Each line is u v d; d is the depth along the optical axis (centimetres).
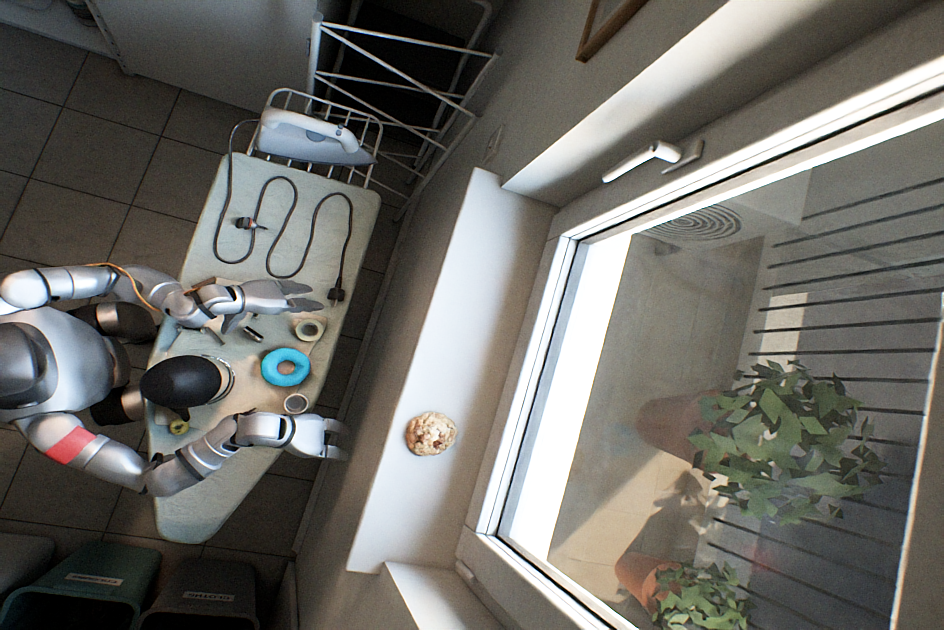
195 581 175.9
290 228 131.2
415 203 226.0
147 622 158.6
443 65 190.1
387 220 227.1
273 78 180.2
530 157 101.0
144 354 199.1
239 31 158.1
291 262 130.7
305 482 210.7
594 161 94.0
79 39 190.3
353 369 218.0
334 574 136.8
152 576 175.3
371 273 223.7
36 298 96.0
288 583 188.4
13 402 91.8
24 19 186.3
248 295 110.9
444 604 86.5
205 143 210.2
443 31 191.3
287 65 170.5
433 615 81.2
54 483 188.7
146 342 196.2
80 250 196.1
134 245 200.9
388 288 219.8
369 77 229.8
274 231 130.2
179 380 109.3
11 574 154.6
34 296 95.7
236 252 127.5
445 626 78.2
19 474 186.2
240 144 213.7
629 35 76.6
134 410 134.6
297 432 102.3
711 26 59.0
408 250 205.7
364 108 205.1
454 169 171.9
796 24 56.2
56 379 94.6
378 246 225.3
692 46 62.5
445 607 85.4
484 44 201.7
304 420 104.5
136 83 205.3
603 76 80.6
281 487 208.2
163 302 106.3
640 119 78.9
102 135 200.8
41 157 195.0
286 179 131.3
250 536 204.1
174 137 207.4
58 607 173.3
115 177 200.9
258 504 205.6
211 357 120.9
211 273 125.7
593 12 89.7
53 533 187.6
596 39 83.8
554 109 97.2
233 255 127.3
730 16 57.1
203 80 191.9
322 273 132.4
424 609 82.7
